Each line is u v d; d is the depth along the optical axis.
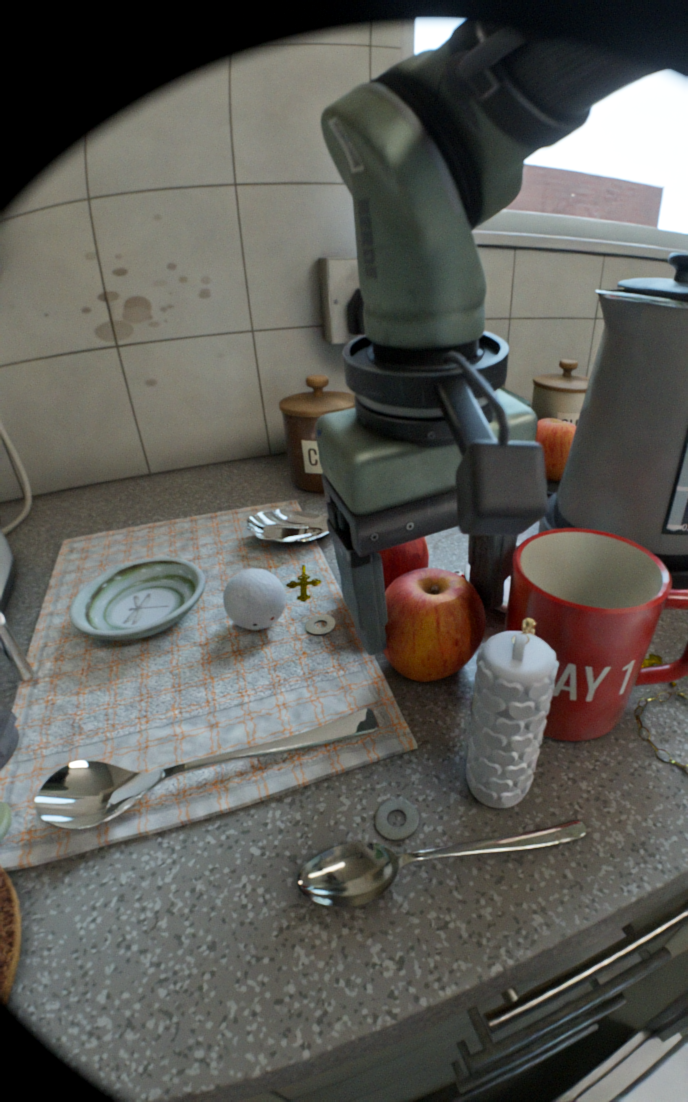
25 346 0.470
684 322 0.319
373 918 0.211
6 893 0.196
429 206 0.148
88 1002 0.173
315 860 0.222
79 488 0.570
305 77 0.430
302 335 0.583
